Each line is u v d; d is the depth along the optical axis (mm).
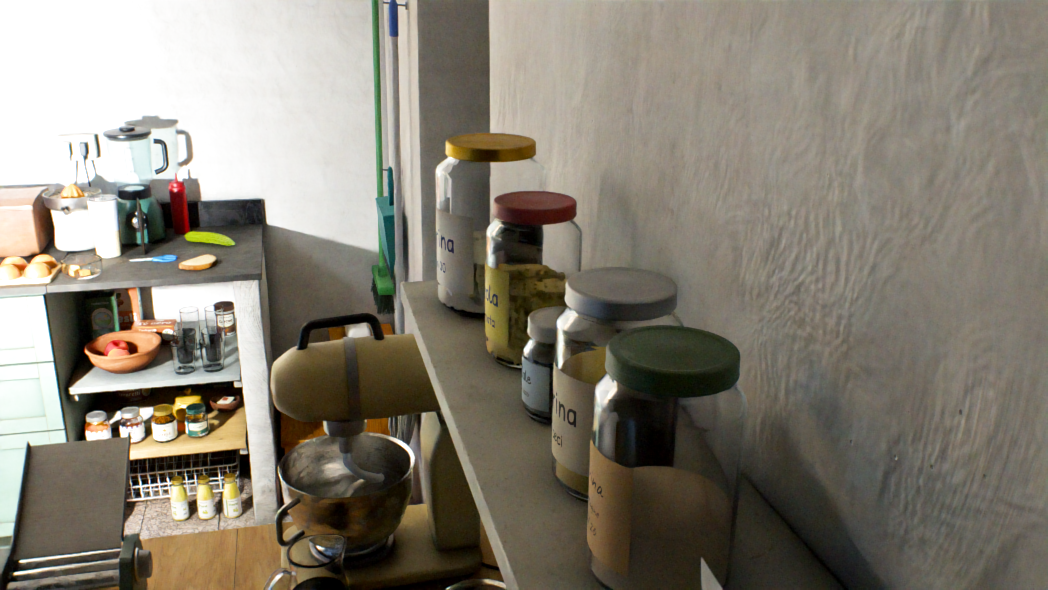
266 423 3175
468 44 2659
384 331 3602
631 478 611
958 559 553
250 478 3570
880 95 598
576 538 722
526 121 1473
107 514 1481
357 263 3655
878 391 619
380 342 1515
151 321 3359
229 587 1568
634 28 1006
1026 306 489
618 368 608
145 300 3513
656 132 965
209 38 3279
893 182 590
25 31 3143
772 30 723
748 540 723
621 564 634
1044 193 473
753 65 756
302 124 3442
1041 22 468
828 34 649
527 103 1459
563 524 740
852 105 627
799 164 697
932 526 574
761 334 772
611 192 1112
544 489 787
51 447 1547
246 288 3014
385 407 1503
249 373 3105
